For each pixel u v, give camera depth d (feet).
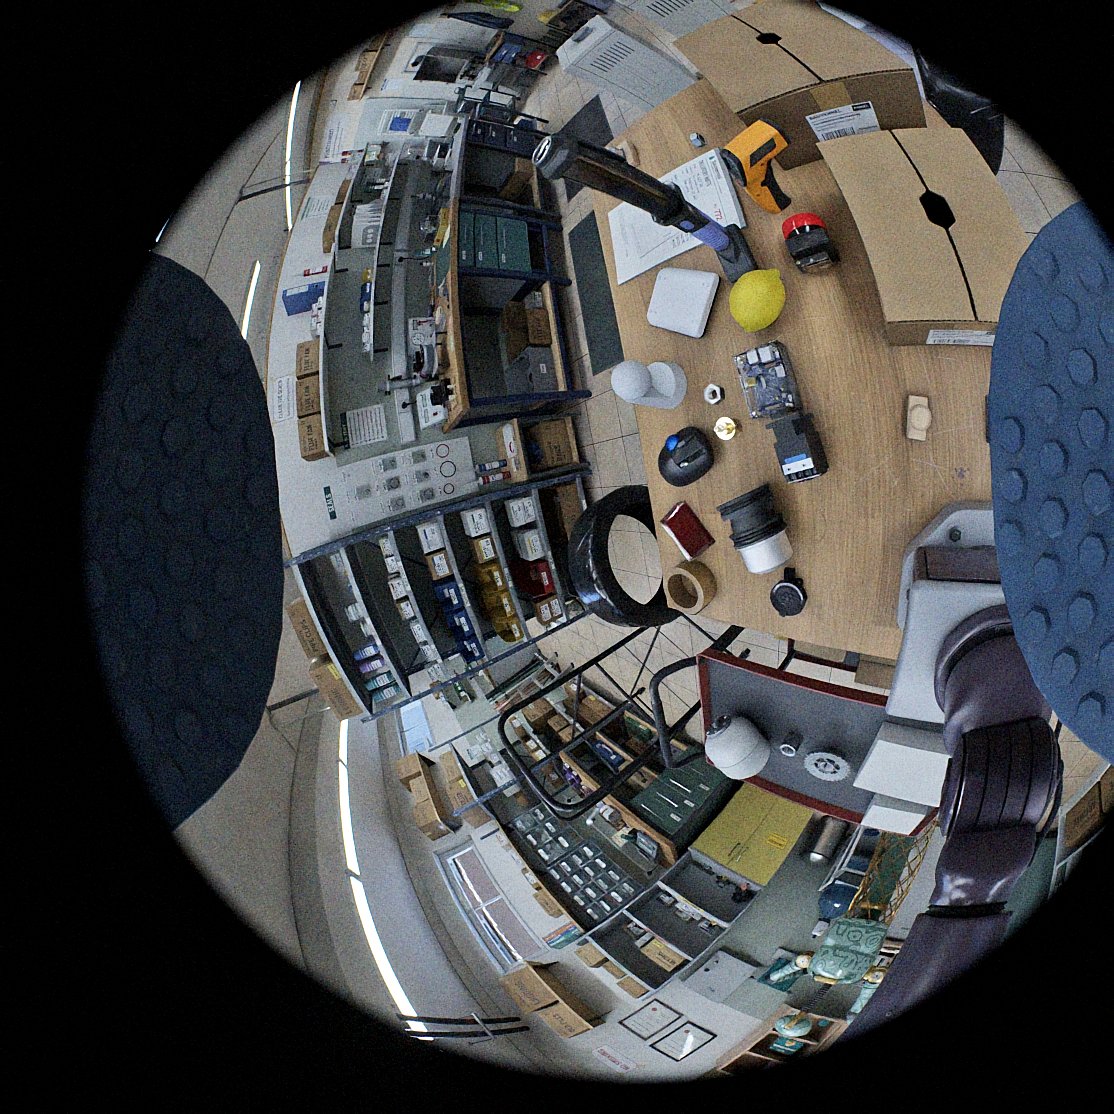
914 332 0.671
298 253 2.320
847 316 0.976
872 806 1.235
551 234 5.586
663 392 1.723
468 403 4.478
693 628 6.186
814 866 3.593
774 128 0.440
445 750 9.173
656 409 1.924
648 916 3.391
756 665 1.969
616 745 7.504
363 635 4.738
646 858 4.665
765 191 0.783
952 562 0.695
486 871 4.657
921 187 0.294
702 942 2.489
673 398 1.708
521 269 4.812
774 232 1.005
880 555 1.197
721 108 0.673
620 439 6.118
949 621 0.603
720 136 0.822
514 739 9.970
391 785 6.867
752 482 1.611
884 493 1.121
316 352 3.183
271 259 3.254
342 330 3.842
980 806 0.166
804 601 1.509
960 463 0.821
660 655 7.281
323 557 4.192
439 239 3.870
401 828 5.183
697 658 2.270
